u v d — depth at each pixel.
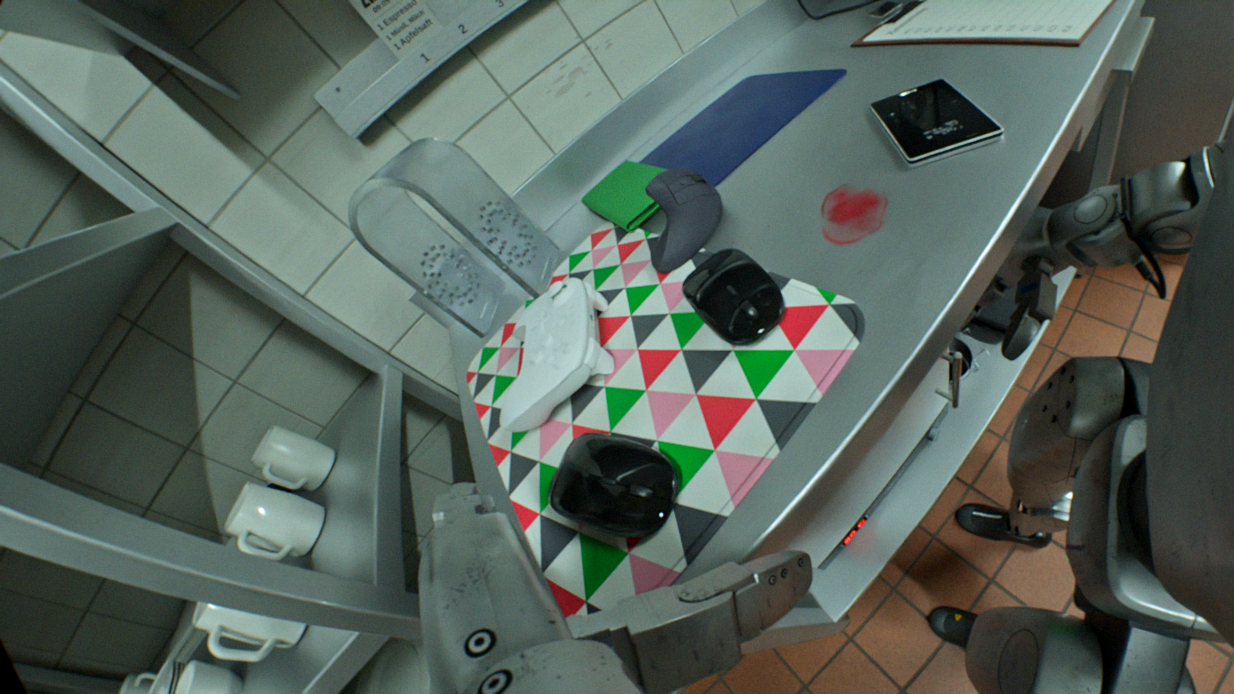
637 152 0.647
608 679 0.070
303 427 0.503
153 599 0.393
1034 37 0.342
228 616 0.207
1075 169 0.925
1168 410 0.121
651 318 0.346
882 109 0.373
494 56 0.488
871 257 0.275
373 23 0.363
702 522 0.213
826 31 0.633
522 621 0.090
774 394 0.244
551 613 0.097
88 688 0.309
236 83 0.320
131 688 0.265
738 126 0.518
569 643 0.081
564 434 0.309
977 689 0.264
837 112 0.426
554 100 0.564
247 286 0.380
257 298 0.392
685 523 0.217
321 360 0.494
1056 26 0.336
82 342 0.251
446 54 0.434
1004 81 0.327
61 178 0.230
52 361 0.210
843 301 0.262
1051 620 0.219
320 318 0.452
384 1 0.357
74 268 0.175
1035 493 0.432
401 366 0.555
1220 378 0.084
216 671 0.232
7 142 0.183
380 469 0.357
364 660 0.236
